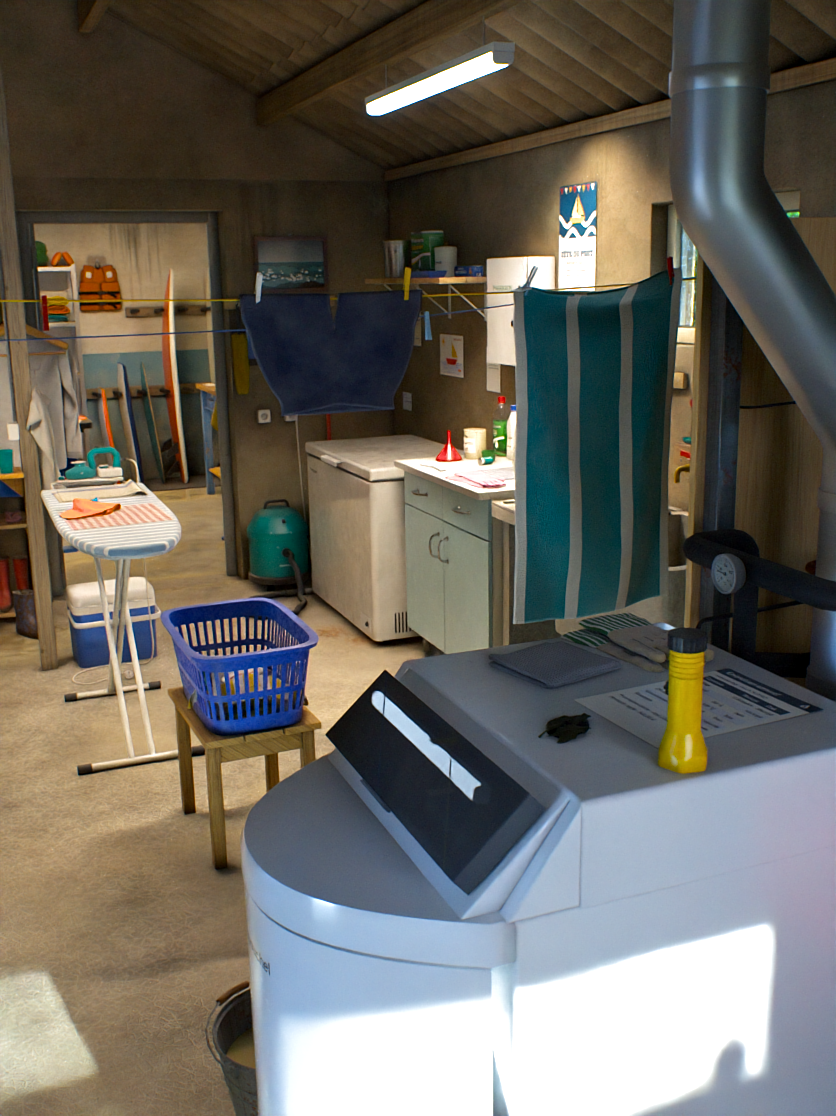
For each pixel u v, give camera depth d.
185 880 3.367
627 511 3.102
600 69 4.044
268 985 1.566
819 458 2.192
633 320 3.001
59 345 5.085
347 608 5.754
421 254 5.676
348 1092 1.502
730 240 1.612
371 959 1.439
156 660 5.329
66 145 5.882
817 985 1.626
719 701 1.722
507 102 4.826
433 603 5.058
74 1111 2.430
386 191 6.566
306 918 1.469
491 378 5.568
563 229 4.783
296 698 3.394
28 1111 2.432
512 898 1.414
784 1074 1.639
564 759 1.529
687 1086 1.570
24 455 4.984
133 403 9.996
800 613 2.255
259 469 6.627
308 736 3.460
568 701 1.736
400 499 5.301
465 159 5.543
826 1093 1.682
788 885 1.562
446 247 5.493
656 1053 1.535
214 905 3.229
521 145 5.009
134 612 5.274
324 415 6.707
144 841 3.606
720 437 2.045
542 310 2.898
